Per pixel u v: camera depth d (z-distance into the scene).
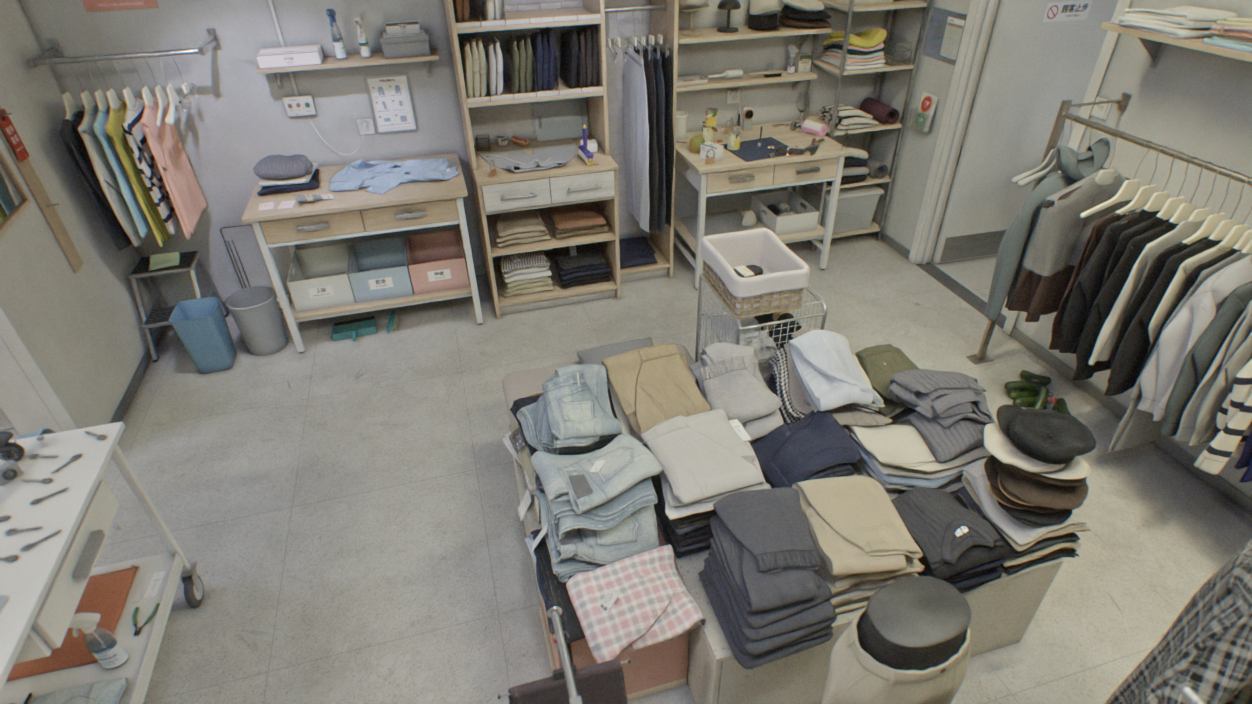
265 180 3.710
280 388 3.729
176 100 3.447
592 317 4.270
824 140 4.405
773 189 5.020
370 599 2.637
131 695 2.095
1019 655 2.409
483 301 4.449
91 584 2.399
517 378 3.099
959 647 1.503
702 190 4.124
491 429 3.429
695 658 2.166
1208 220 2.529
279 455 3.299
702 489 2.085
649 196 4.255
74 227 3.420
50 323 3.080
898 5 4.112
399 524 2.938
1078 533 2.842
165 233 3.677
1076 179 2.948
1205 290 2.387
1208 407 2.463
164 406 3.618
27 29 3.317
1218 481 3.010
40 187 3.170
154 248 4.076
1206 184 2.854
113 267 3.737
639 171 4.232
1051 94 4.217
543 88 3.817
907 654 1.428
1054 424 2.074
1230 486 2.965
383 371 3.842
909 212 4.729
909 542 1.979
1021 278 3.175
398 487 3.115
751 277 2.648
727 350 2.639
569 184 3.902
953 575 2.046
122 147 3.347
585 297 4.411
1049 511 2.062
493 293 4.183
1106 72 3.188
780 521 1.998
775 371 2.789
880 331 4.092
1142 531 2.845
